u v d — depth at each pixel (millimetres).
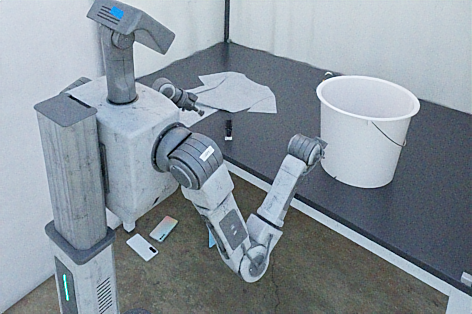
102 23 1021
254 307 1933
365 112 1529
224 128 1714
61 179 1010
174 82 2088
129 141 962
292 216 2394
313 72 2136
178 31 2270
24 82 1740
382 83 1471
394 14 1864
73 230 1048
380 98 1488
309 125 1717
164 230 2318
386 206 1322
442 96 1833
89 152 989
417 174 1448
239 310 1923
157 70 2279
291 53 2276
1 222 1836
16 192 1849
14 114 1745
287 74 2126
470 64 1721
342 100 1530
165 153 1001
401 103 1424
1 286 1922
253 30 2397
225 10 2464
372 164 1349
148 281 2061
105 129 1016
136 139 970
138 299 1983
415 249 1184
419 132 1659
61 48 1821
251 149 1586
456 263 1147
